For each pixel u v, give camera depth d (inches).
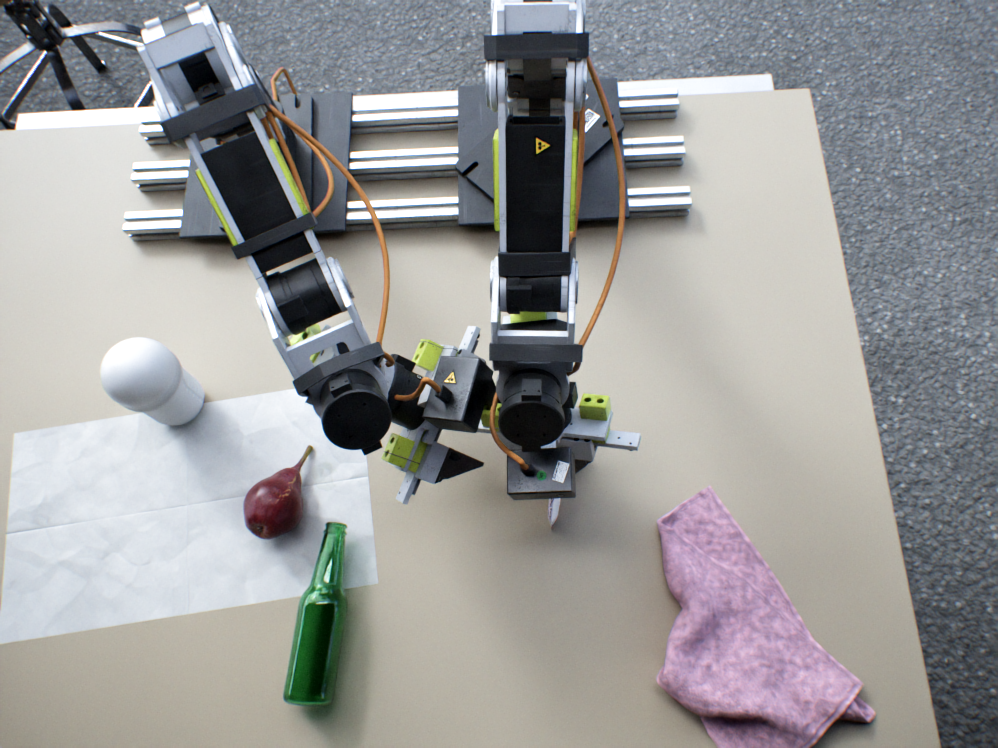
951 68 85.43
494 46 24.45
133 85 90.85
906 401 72.65
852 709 32.09
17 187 44.60
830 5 89.38
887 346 74.64
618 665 33.97
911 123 83.24
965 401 72.35
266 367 39.83
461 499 36.90
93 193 44.17
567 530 36.13
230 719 34.06
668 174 42.54
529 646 34.44
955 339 74.51
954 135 82.43
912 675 33.20
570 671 33.99
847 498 35.94
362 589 35.70
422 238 41.98
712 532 35.57
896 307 75.98
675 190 40.79
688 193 40.75
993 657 64.66
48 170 44.90
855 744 32.41
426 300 40.67
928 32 87.30
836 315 39.13
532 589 35.29
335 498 37.24
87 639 35.59
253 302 41.18
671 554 34.57
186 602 35.91
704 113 43.81
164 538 37.01
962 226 78.65
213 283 41.71
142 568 36.57
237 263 42.06
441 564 35.90
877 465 36.39
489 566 35.75
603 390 38.41
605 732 33.08
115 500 37.80
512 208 27.15
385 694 34.08
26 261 42.84
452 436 38.01
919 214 79.39
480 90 43.46
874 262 77.79
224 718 34.09
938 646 65.18
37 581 36.63
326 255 41.94
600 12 90.86
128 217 42.06
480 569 35.72
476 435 37.96
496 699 33.76
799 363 38.35
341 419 26.90
